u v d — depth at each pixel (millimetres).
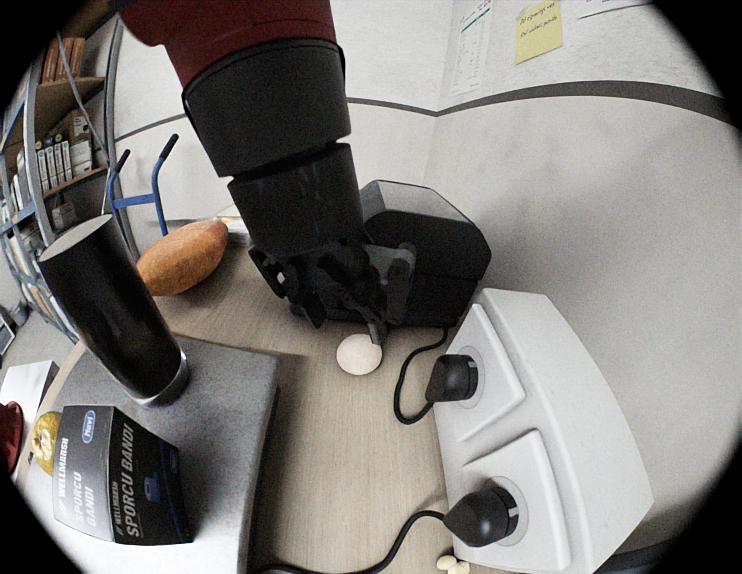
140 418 103
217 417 131
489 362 130
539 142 200
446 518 86
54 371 146
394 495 146
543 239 216
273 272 190
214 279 358
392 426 206
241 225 474
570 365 103
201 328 266
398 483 156
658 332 69
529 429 88
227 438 120
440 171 571
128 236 749
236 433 126
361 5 334
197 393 141
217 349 181
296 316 318
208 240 310
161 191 682
